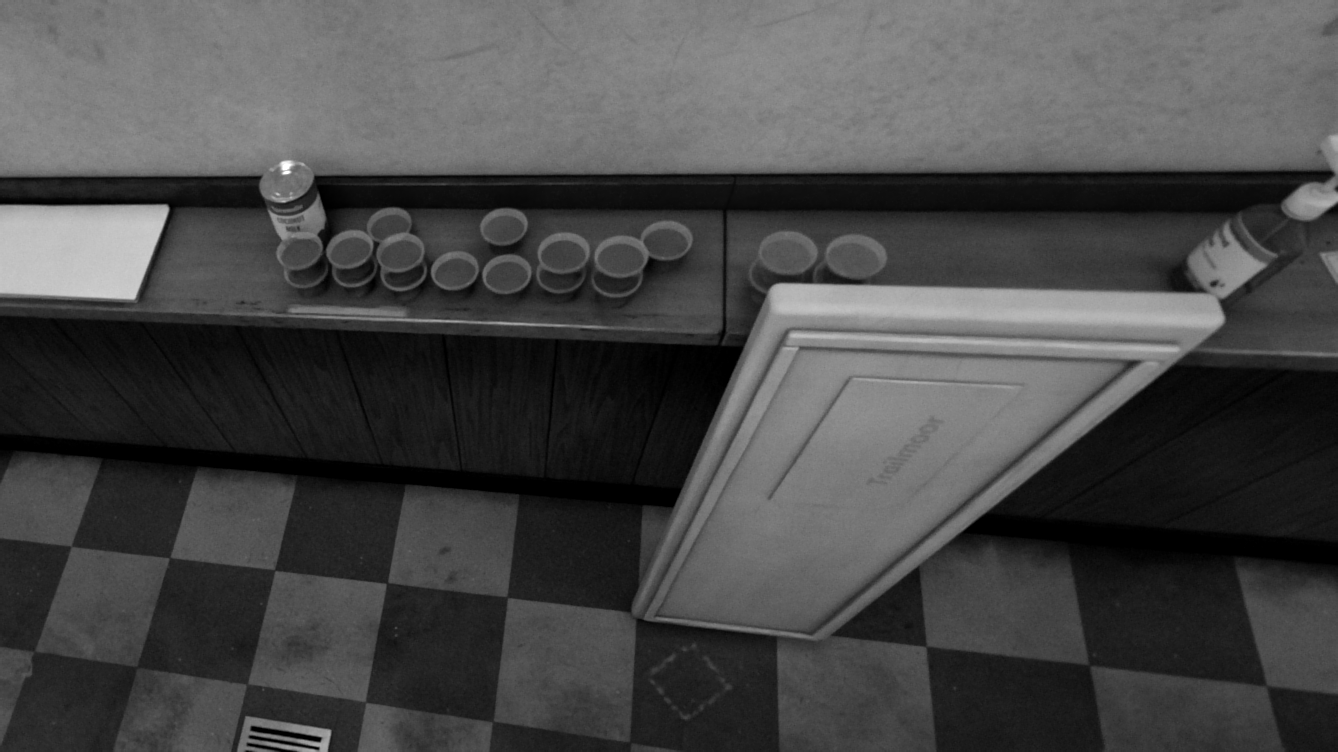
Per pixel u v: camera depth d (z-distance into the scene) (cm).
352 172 105.1
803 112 85.7
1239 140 80.3
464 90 90.4
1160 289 84.1
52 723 185.6
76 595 198.9
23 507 213.0
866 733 155.4
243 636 186.5
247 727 176.9
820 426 96.2
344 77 91.6
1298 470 128.3
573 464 171.3
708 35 79.6
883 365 85.0
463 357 139.6
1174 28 71.6
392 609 183.0
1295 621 150.9
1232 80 74.9
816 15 76.0
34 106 103.9
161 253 112.0
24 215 118.6
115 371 167.6
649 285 95.5
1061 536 162.0
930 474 101.2
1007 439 92.6
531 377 141.8
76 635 194.2
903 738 153.9
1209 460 129.9
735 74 83.0
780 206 96.2
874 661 160.6
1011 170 87.9
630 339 95.2
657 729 162.3
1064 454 135.5
